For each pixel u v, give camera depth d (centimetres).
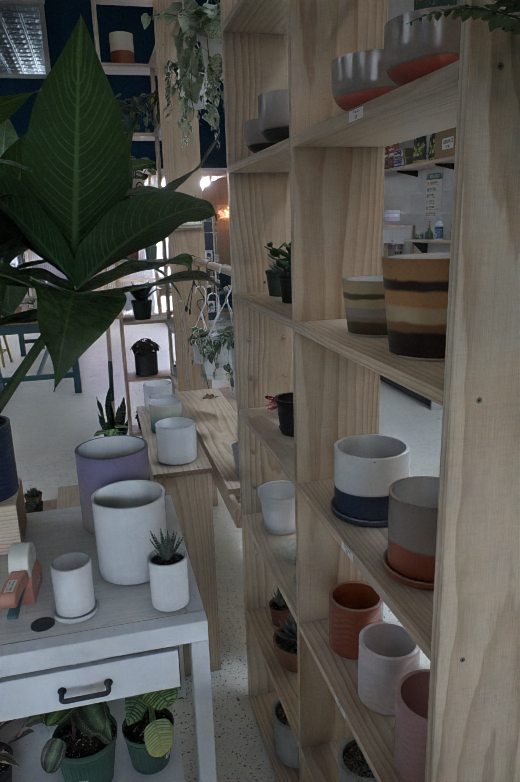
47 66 909.1
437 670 80.9
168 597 140.7
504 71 63.4
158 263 179.8
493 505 76.5
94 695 132.7
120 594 150.0
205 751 147.7
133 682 138.6
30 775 157.8
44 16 893.0
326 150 119.7
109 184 140.1
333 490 131.3
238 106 169.7
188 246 330.0
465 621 79.9
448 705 82.7
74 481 413.4
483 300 69.2
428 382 77.0
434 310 85.2
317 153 119.4
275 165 154.8
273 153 130.0
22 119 919.3
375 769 105.8
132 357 799.9
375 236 126.3
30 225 141.8
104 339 934.8
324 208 122.3
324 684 150.8
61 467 438.3
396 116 86.2
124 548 150.0
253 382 190.1
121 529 148.7
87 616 140.2
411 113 84.1
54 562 141.5
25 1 882.8
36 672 133.7
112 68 341.7
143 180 362.3
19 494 176.9
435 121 91.8
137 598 148.2
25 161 130.1
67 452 467.3
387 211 706.4
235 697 220.6
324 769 147.5
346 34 115.4
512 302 70.2
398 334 89.6
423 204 629.1
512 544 78.7
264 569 207.1
